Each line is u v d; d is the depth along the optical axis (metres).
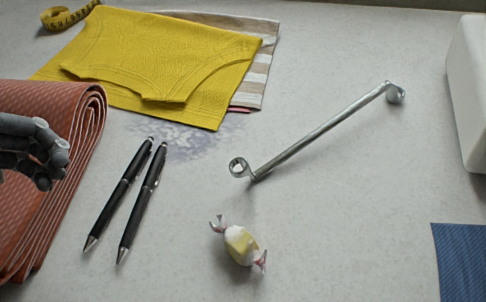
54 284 0.356
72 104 0.406
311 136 0.423
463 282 0.336
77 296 0.349
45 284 0.357
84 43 0.560
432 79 0.492
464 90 0.414
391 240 0.365
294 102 0.480
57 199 0.388
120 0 0.644
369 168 0.415
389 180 0.405
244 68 0.511
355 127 0.451
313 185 0.406
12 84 0.431
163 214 0.395
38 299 0.349
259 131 0.455
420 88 0.483
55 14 0.609
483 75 0.386
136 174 0.421
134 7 0.629
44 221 0.368
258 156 0.433
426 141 0.433
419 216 0.378
